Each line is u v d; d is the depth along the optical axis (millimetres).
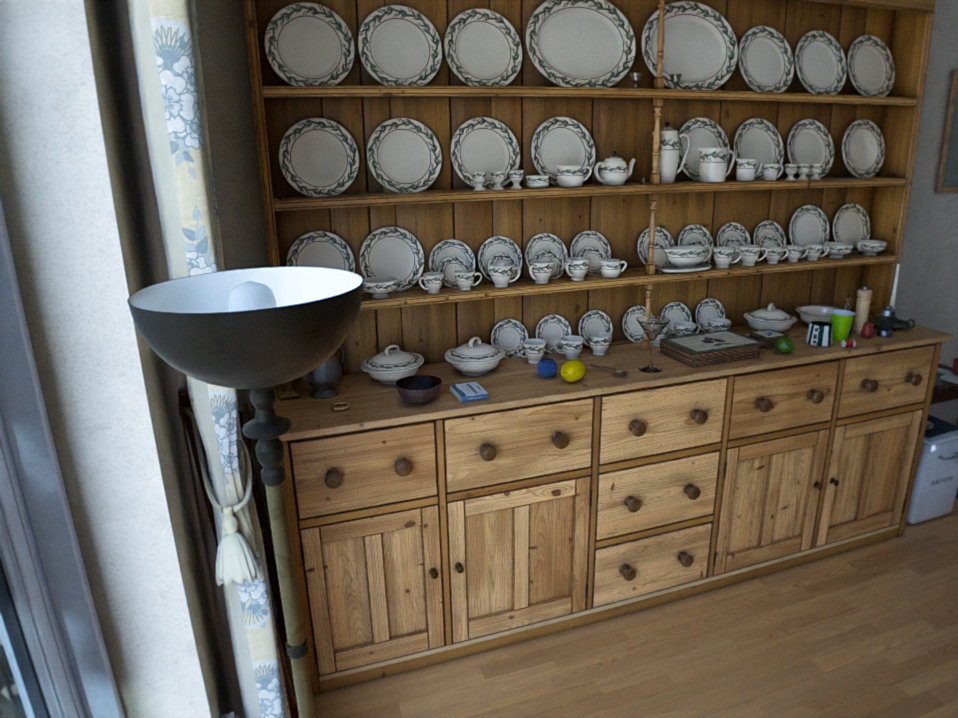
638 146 2454
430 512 2105
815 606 2513
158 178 1123
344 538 2033
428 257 2316
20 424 1050
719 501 2497
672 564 2515
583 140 2357
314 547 2009
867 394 2606
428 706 2110
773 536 2674
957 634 2320
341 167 2104
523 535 2248
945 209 3112
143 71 1056
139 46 1041
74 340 1069
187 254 1141
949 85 2910
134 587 1218
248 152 2073
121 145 1151
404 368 2165
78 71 966
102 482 1147
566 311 2551
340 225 2190
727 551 2610
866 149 2784
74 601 1158
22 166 977
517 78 2239
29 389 1040
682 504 2444
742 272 2560
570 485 2252
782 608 2511
